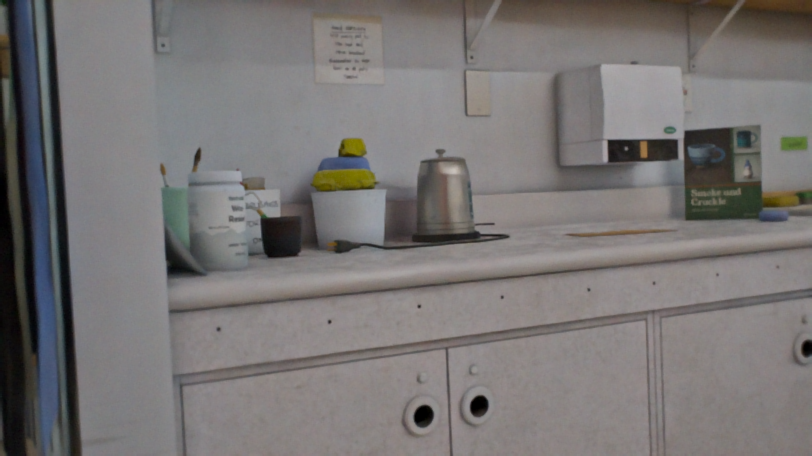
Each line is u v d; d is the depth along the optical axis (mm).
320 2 1921
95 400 1075
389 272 1288
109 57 1074
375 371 1311
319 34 1920
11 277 1041
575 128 2168
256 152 1860
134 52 1088
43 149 1463
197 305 1157
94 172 1069
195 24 1793
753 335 1680
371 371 1307
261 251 1717
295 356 1237
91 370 1072
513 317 1413
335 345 1266
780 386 1715
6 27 3545
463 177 1863
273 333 1221
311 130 1918
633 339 1550
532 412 1449
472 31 2103
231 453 1208
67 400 1282
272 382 1234
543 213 2194
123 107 1083
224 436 1203
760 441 1695
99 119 1070
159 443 1113
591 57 2282
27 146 998
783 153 2637
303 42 1905
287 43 1887
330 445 1279
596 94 2083
